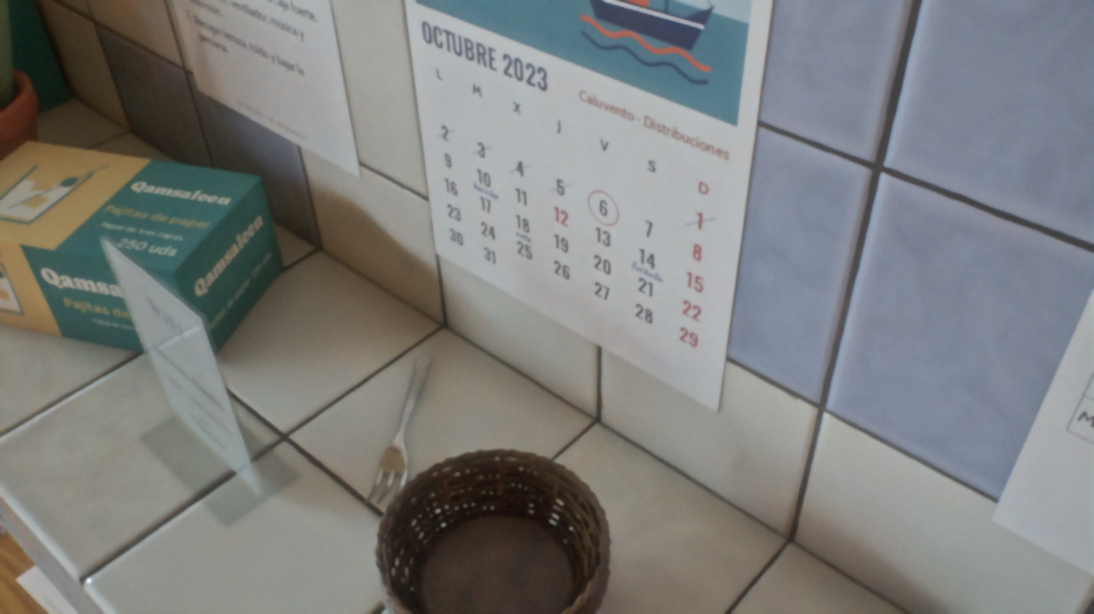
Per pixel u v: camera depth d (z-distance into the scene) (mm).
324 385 703
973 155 390
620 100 503
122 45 887
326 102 698
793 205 464
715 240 509
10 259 702
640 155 514
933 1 369
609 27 482
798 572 578
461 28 558
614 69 495
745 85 445
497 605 530
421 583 541
